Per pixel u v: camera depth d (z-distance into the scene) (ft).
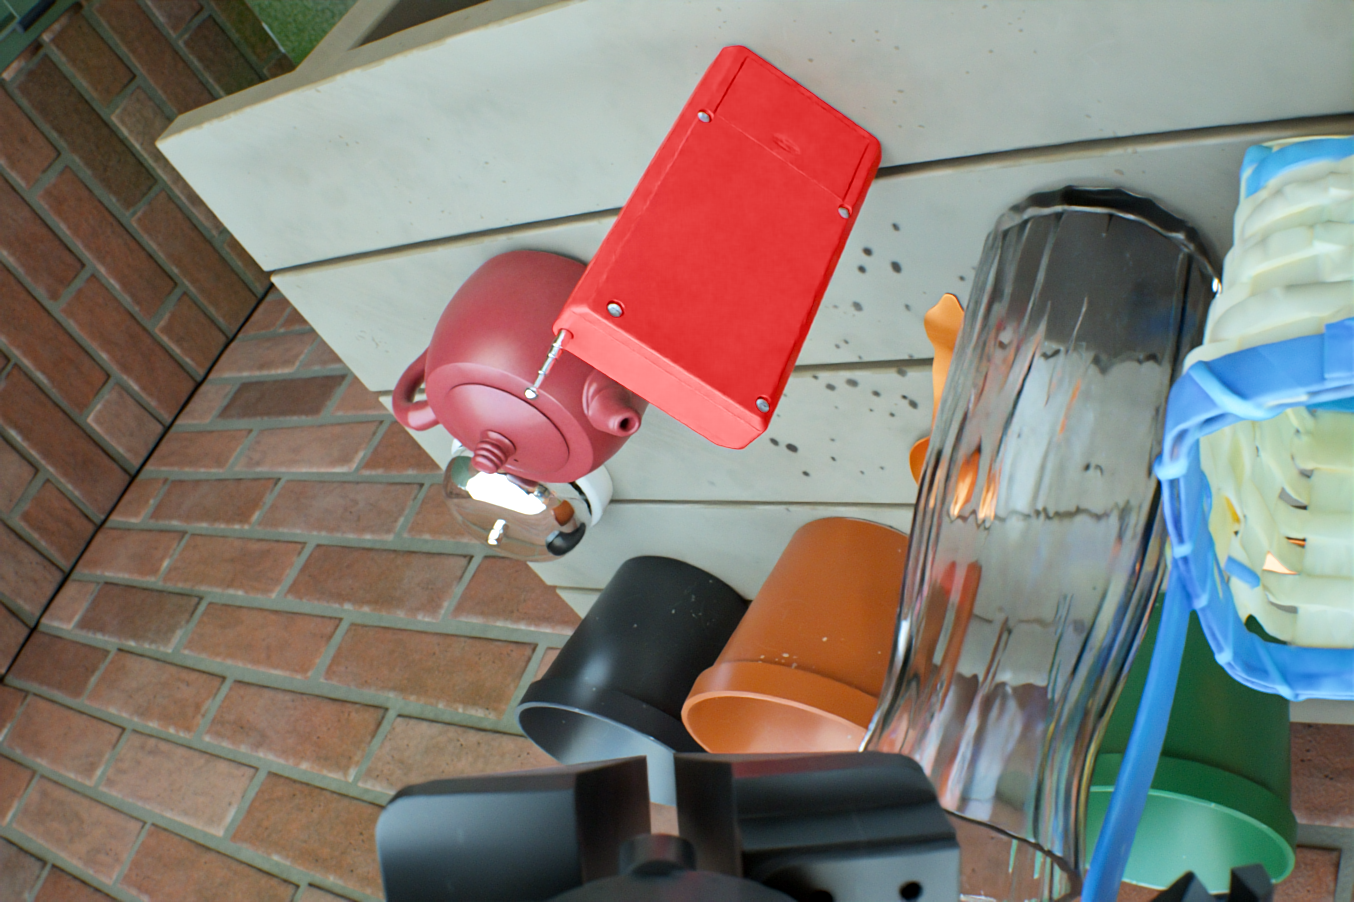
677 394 1.075
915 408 1.599
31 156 4.245
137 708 3.560
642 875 0.470
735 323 1.086
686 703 1.777
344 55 1.539
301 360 4.581
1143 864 1.739
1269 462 1.150
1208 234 1.189
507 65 1.374
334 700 3.144
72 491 4.413
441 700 2.956
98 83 4.472
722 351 1.068
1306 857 1.752
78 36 4.386
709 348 1.064
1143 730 0.923
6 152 4.158
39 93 4.262
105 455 4.524
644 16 1.246
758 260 1.126
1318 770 1.839
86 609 4.126
